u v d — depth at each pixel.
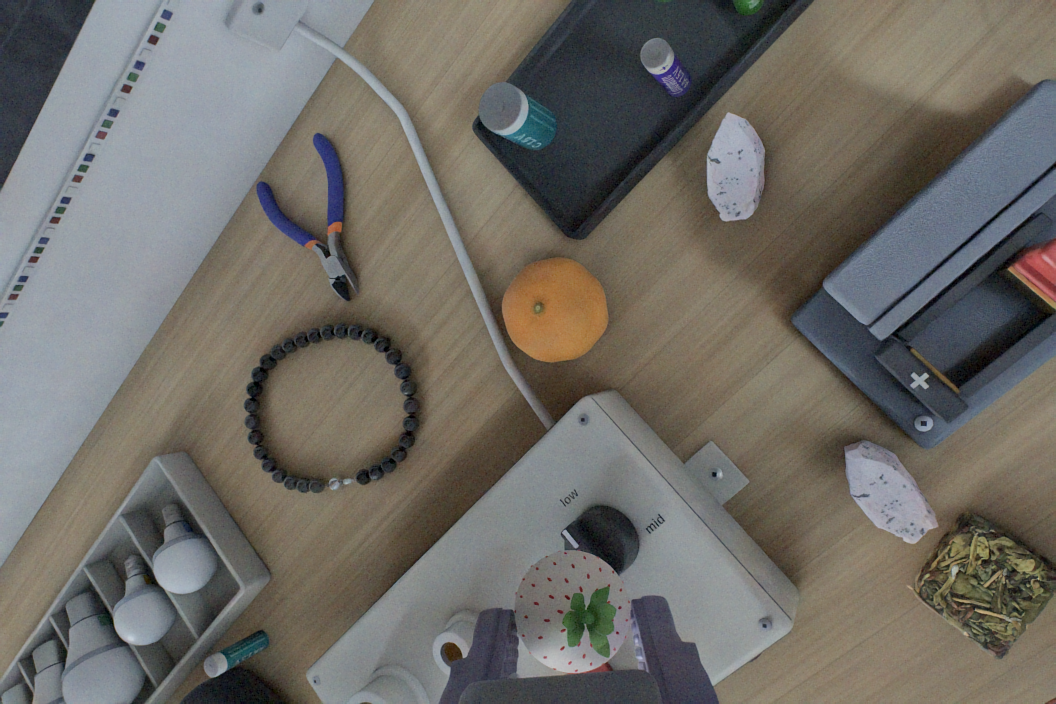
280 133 0.503
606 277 0.409
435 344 0.462
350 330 0.477
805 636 0.371
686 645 0.183
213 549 0.541
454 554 0.404
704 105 0.367
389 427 0.481
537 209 0.425
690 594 0.346
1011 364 0.305
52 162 0.403
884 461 0.325
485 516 0.394
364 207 0.481
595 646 0.199
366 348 0.487
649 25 0.387
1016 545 0.315
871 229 0.348
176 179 0.472
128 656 0.573
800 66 0.358
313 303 0.505
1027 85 0.318
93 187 0.434
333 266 0.483
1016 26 0.318
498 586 0.393
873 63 0.344
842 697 0.364
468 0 0.439
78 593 0.626
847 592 0.361
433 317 0.462
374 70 0.472
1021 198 0.252
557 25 0.398
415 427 0.463
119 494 0.610
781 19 0.346
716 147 0.348
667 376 0.396
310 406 0.511
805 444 0.366
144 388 0.589
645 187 0.396
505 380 0.441
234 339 0.541
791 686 0.375
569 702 0.104
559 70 0.411
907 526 0.325
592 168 0.405
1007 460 0.328
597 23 0.399
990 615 0.319
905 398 0.331
